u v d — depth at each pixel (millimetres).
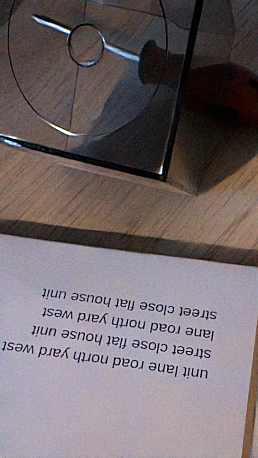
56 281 223
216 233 243
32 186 257
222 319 214
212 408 201
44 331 216
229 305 216
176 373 206
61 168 260
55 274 225
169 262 224
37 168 261
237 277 220
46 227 249
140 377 207
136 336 213
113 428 200
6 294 222
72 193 255
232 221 245
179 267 223
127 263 225
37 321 217
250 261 237
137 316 216
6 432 201
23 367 210
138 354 210
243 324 213
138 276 223
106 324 215
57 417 203
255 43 282
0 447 200
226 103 246
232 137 262
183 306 217
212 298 217
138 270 224
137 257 226
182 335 212
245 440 195
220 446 196
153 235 245
